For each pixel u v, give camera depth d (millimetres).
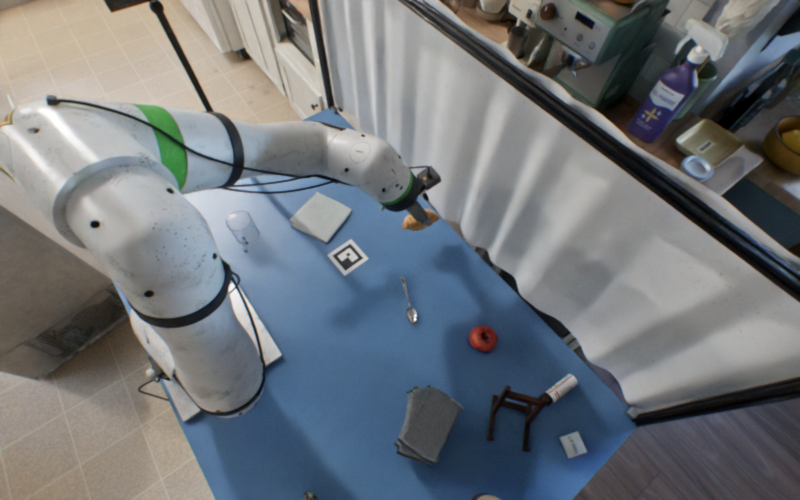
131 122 468
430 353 963
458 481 832
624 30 852
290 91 2173
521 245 954
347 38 1096
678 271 632
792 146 1092
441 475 836
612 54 902
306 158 719
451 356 961
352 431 873
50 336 1619
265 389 911
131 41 2724
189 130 524
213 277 441
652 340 762
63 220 391
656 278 678
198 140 532
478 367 950
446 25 694
